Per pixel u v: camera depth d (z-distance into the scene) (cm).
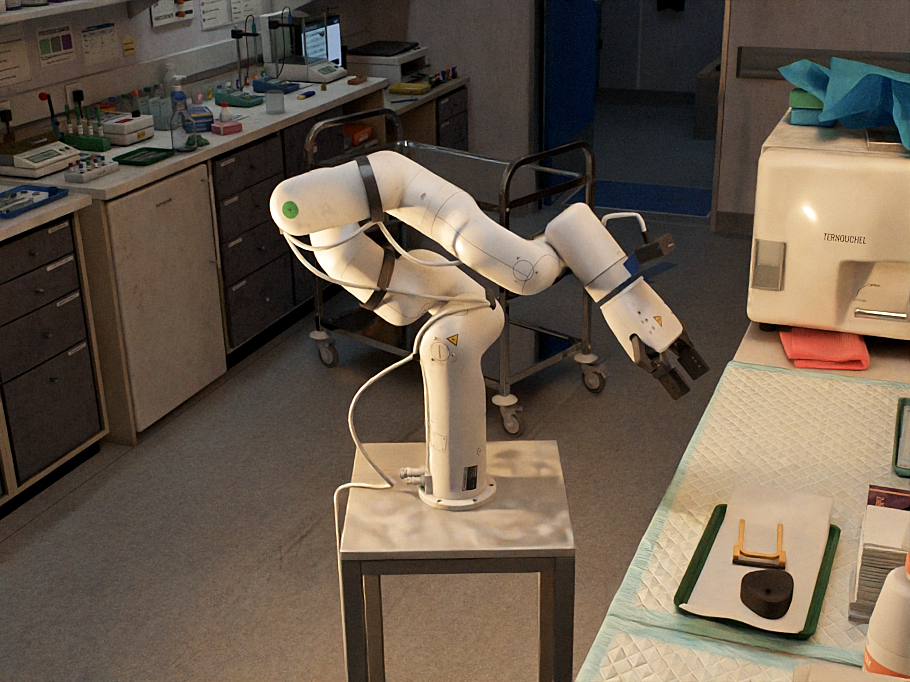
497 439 399.7
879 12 546.6
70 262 363.7
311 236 184.8
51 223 355.3
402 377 448.8
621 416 414.3
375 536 178.2
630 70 923.0
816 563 165.5
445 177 409.6
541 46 622.4
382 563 175.5
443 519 182.5
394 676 285.1
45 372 359.0
